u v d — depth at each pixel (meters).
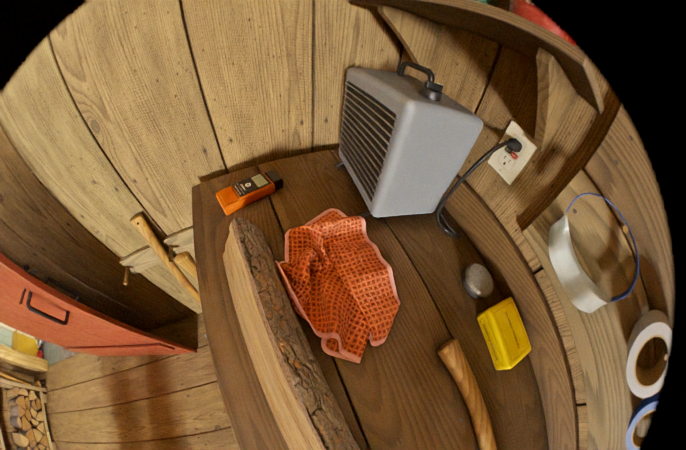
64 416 0.867
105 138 0.272
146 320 1.073
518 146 0.199
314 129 0.503
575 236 0.158
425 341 0.324
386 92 0.208
